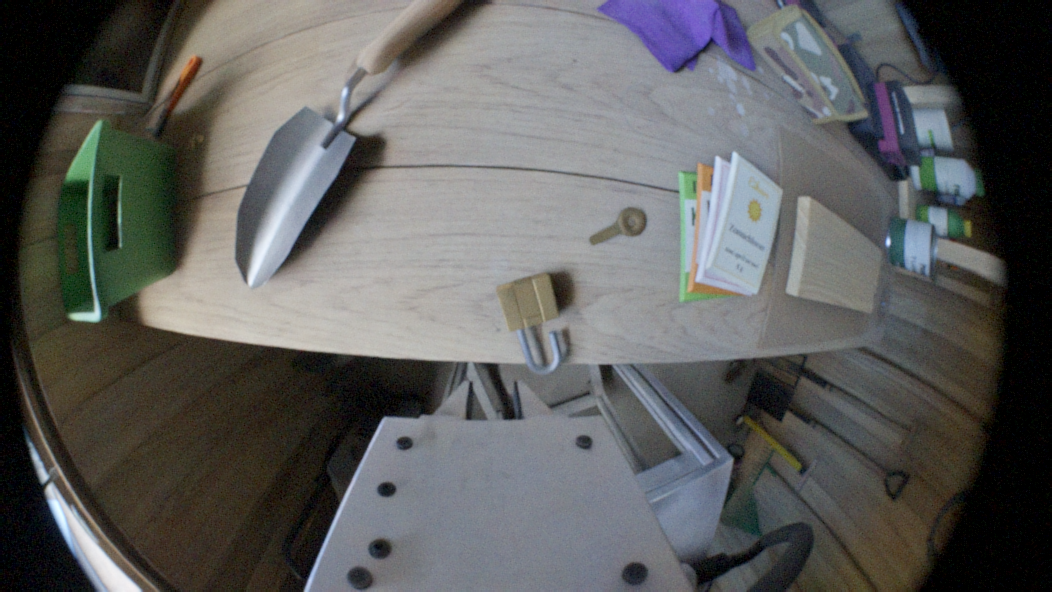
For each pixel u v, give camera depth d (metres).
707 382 1.311
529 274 0.226
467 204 0.209
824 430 0.820
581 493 0.075
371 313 0.227
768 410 1.200
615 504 0.069
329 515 1.054
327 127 0.179
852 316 0.261
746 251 0.217
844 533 0.496
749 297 0.242
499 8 0.163
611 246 0.223
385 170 0.198
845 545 0.448
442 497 0.073
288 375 0.814
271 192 0.181
